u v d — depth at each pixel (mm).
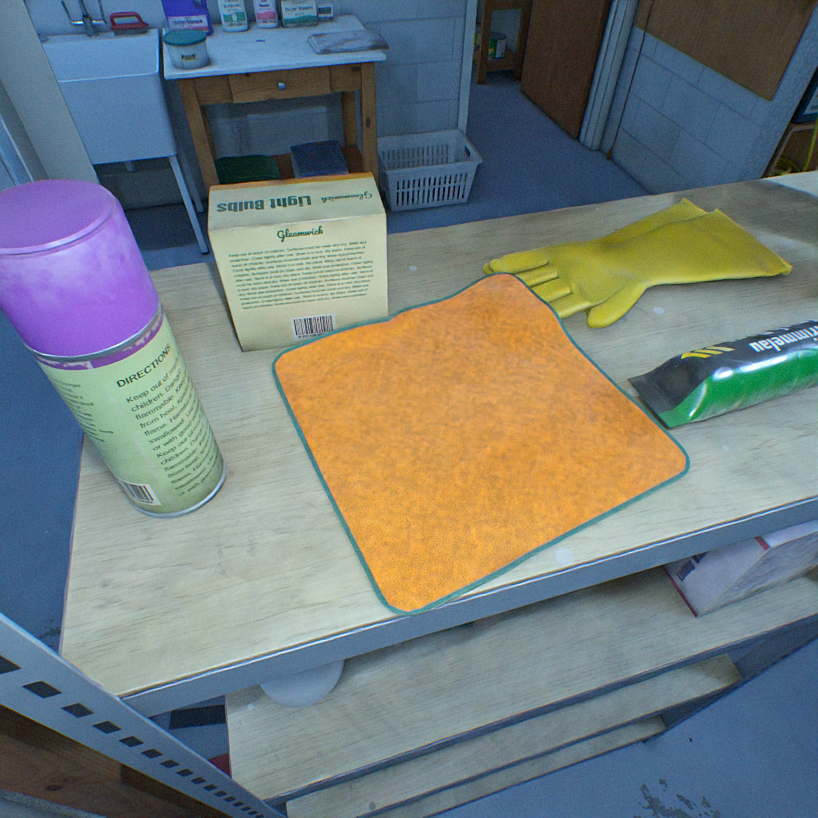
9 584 1758
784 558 669
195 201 3130
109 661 311
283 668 335
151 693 306
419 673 708
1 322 2564
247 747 653
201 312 507
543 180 3491
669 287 540
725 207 638
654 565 393
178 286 532
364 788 983
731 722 1528
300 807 964
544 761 1377
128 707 306
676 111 3064
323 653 336
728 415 434
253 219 397
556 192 3395
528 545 355
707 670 1117
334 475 391
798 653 1649
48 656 238
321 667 618
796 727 1522
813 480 396
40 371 2364
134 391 287
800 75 2449
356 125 3126
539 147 3788
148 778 884
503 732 1042
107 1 2525
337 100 3103
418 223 3151
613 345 485
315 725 669
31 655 234
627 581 791
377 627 329
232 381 452
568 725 1051
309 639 321
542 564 352
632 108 3394
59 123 440
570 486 387
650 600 773
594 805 1403
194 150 3083
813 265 566
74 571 345
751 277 535
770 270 540
